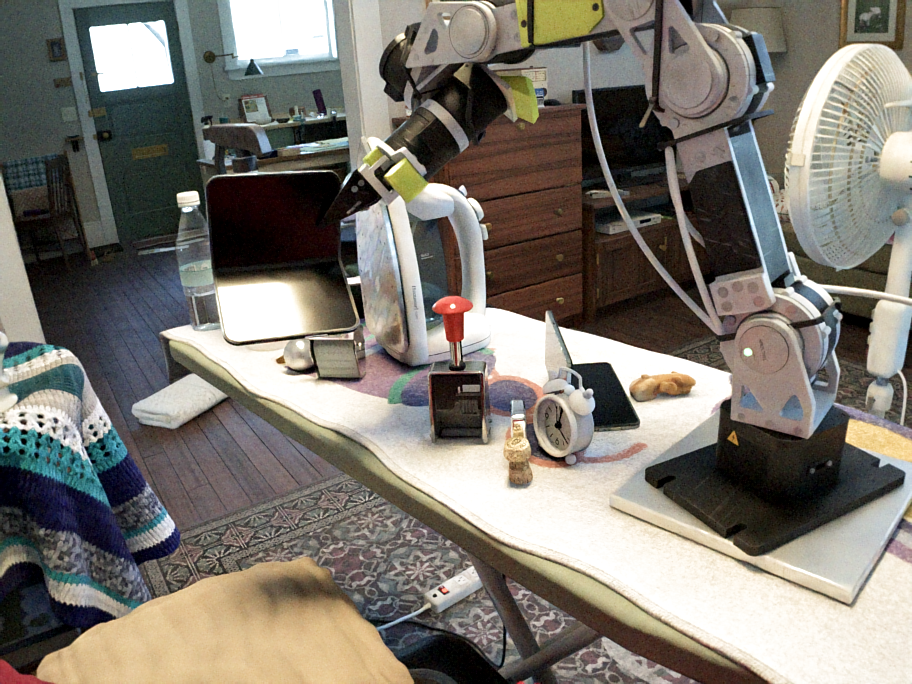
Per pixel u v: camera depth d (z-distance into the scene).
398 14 2.923
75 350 3.725
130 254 5.853
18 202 5.499
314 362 0.866
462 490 0.627
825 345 0.497
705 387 0.776
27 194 5.523
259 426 2.756
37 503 1.169
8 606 1.460
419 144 0.635
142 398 3.076
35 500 1.161
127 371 3.386
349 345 0.845
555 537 0.554
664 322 3.489
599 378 0.805
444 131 0.628
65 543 1.198
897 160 1.274
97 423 1.376
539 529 0.566
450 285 3.010
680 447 0.643
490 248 3.048
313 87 6.885
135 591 1.347
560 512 0.588
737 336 0.520
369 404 0.803
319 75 6.881
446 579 1.852
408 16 2.949
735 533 0.521
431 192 0.846
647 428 0.707
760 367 0.515
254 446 2.609
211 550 2.026
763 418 0.528
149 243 6.158
